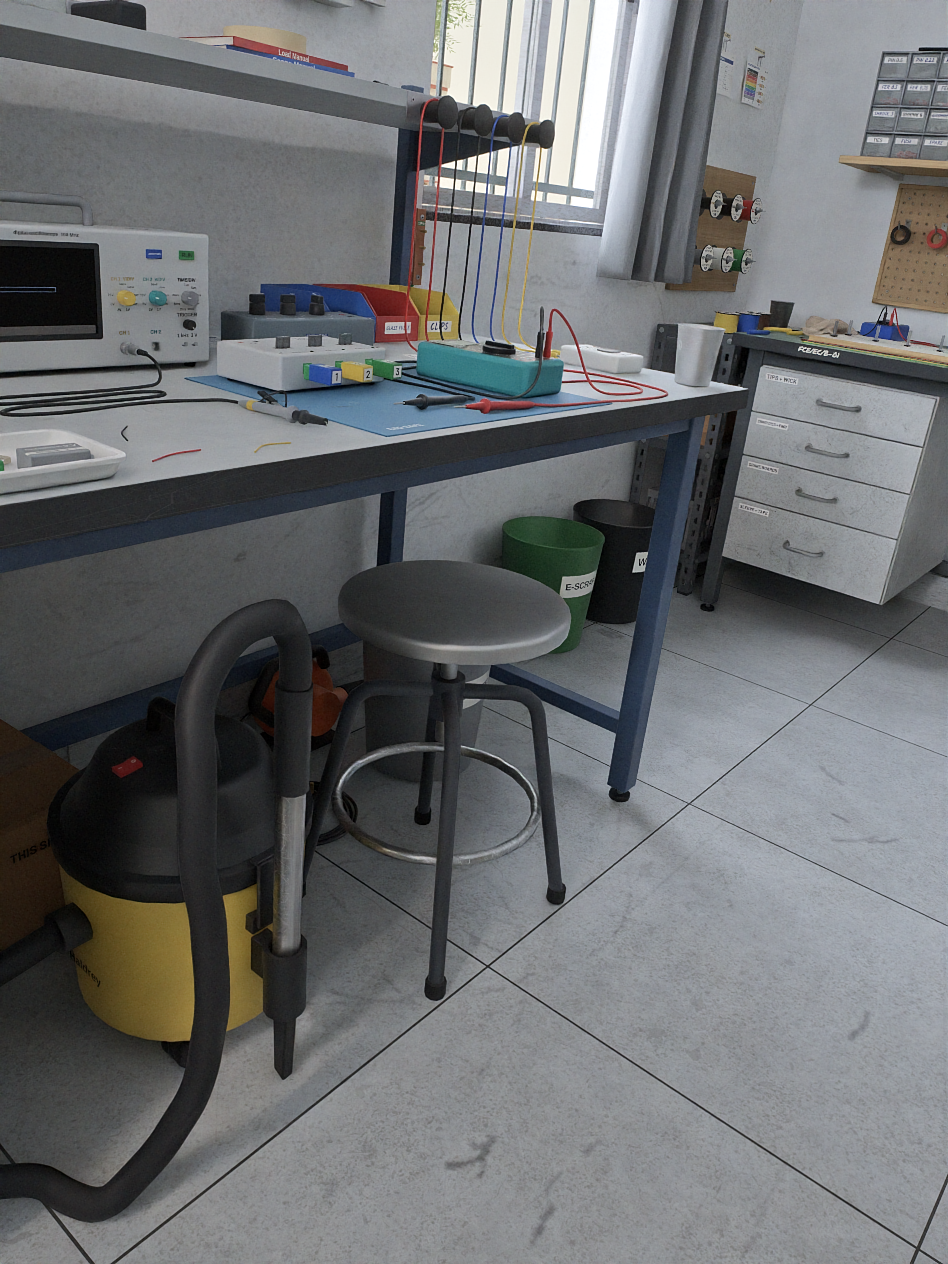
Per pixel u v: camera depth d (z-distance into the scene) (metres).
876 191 2.745
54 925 1.034
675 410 1.309
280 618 0.828
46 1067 1.116
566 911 1.466
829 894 1.563
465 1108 1.122
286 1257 0.939
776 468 2.454
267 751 1.122
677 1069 1.204
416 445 0.925
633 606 2.543
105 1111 1.070
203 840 0.790
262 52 1.196
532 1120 1.115
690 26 2.112
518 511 2.457
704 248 2.607
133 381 1.063
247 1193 0.997
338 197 1.698
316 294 1.456
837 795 1.853
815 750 2.013
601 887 1.527
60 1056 1.132
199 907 0.813
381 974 1.308
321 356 1.082
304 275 1.697
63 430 0.755
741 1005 1.316
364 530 2.035
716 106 2.557
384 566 1.349
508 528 2.370
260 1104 1.100
